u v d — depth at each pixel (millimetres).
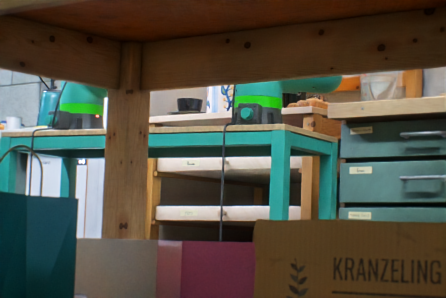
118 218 2119
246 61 2007
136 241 1852
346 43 1879
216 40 2056
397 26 1821
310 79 3212
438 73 3937
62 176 3691
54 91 4841
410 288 1125
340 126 3551
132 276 1849
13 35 1961
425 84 3964
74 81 2072
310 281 1200
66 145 3322
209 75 2056
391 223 1148
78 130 3305
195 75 2077
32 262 1528
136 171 2143
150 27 2026
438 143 3177
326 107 3588
